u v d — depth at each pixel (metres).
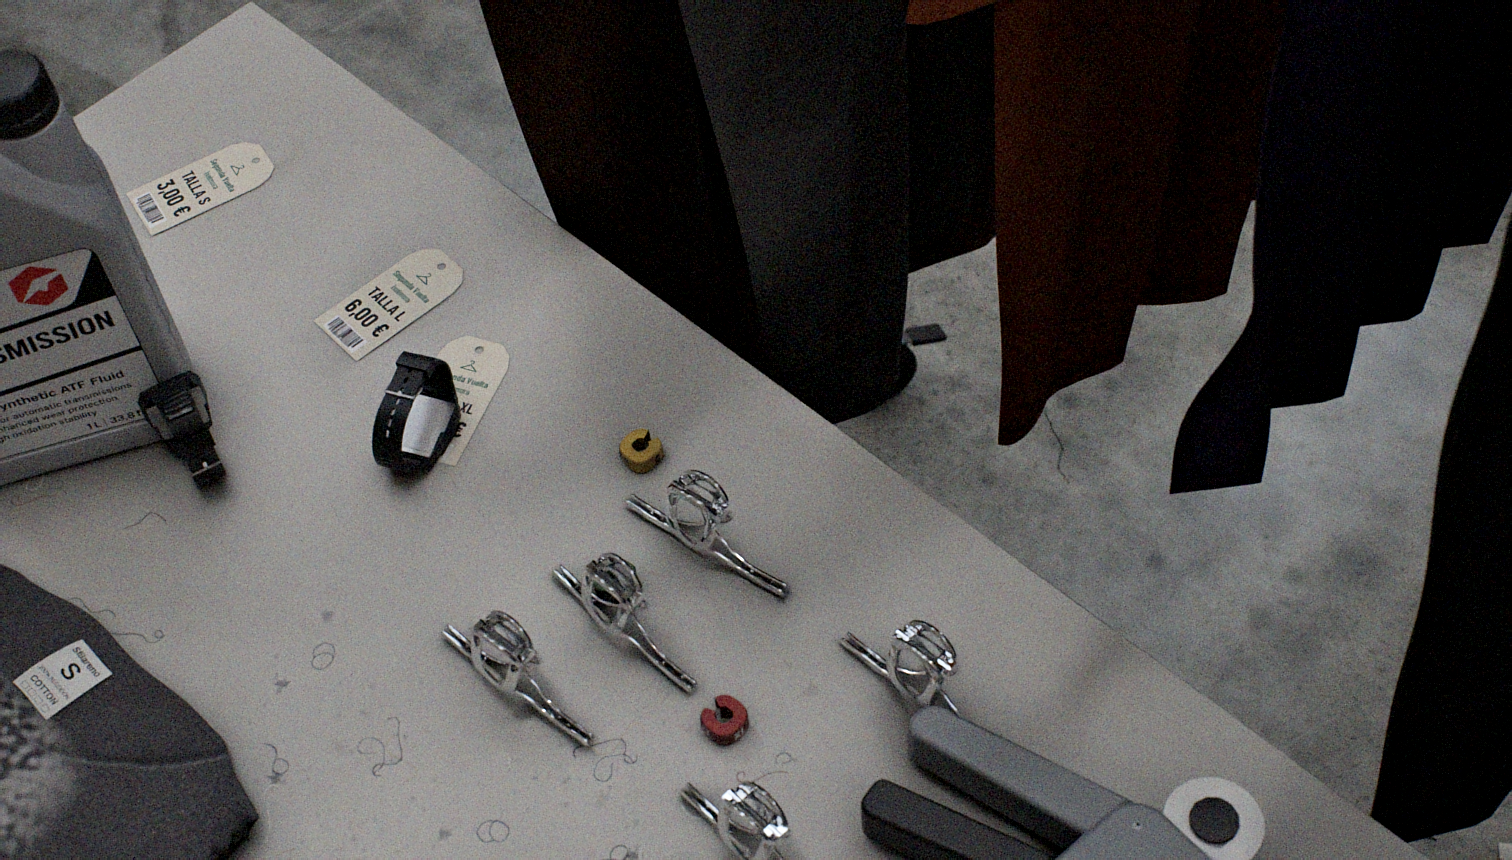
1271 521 2.188
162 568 1.142
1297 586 2.137
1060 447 2.264
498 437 1.183
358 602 1.120
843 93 1.108
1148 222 1.176
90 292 1.091
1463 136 1.034
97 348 1.123
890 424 2.298
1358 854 0.996
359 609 1.117
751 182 1.148
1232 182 1.235
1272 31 1.153
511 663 1.036
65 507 1.172
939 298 2.406
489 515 1.150
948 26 1.193
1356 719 2.040
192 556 1.146
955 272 2.429
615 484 1.158
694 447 1.170
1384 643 2.090
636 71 1.212
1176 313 2.370
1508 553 0.878
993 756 0.997
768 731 1.056
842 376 1.307
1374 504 2.193
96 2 2.824
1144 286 1.289
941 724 1.009
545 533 1.140
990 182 1.675
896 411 2.309
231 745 1.071
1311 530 2.178
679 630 1.097
